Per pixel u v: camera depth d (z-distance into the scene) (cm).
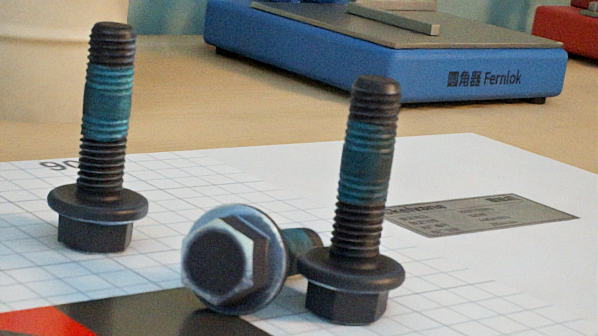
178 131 57.5
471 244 40.2
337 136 60.5
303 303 33.3
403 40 67.5
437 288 35.7
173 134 56.9
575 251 40.9
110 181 34.7
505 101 74.5
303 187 44.0
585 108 75.6
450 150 52.2
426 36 70.0
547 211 45.0
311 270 31.8
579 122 71.3
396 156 50.0
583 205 46.5
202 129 58.4
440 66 68.2
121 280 33.2
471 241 40.5
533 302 35.6
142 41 78.2
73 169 42.5
